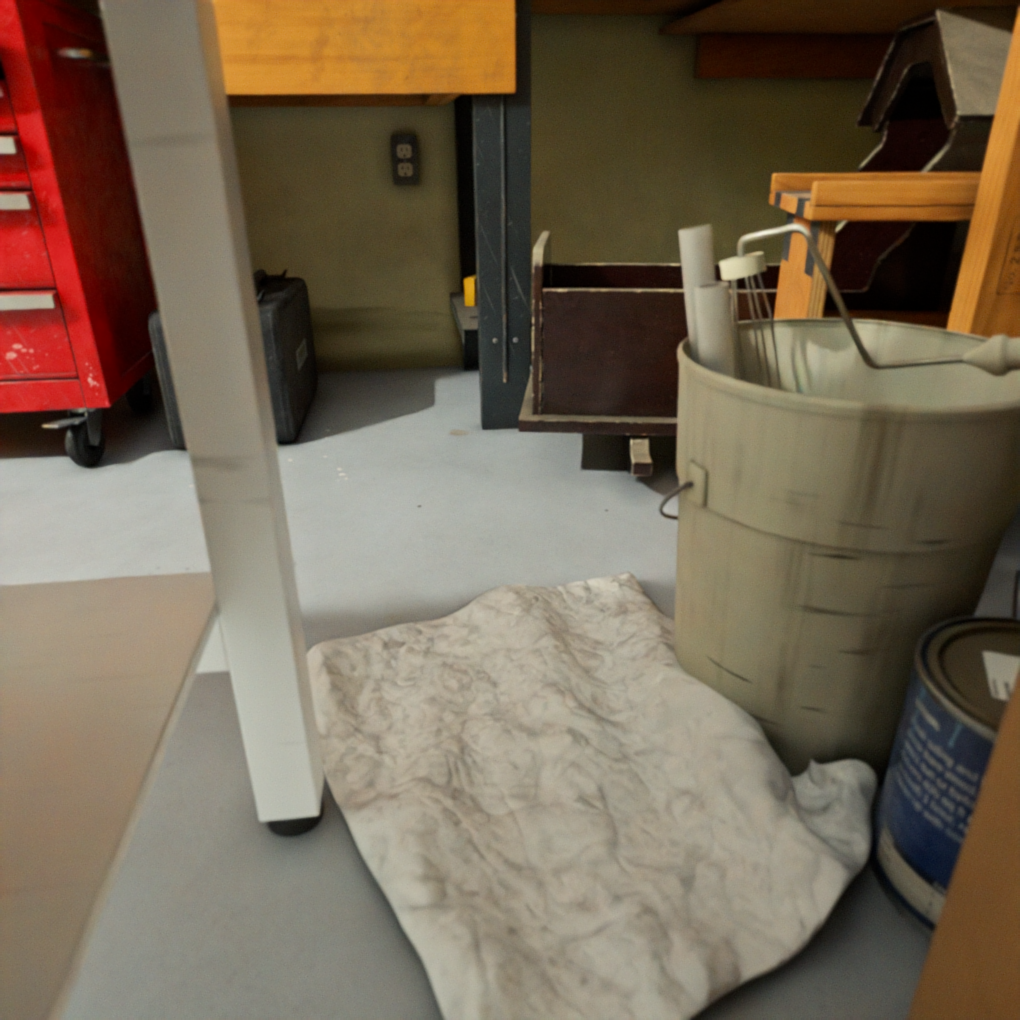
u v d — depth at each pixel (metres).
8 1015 0.299
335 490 1.339
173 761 0.754
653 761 0.738
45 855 0.367
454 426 1.635
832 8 1.469
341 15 1.261
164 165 0.448
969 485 0.567
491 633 0.927
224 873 0.638
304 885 0.626
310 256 1.919
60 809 0.392
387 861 0.621
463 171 1.867
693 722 0.719
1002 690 0.539
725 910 0.587
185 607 0.562
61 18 1.288
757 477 0.609
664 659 0.804
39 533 1.202
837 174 1.095
